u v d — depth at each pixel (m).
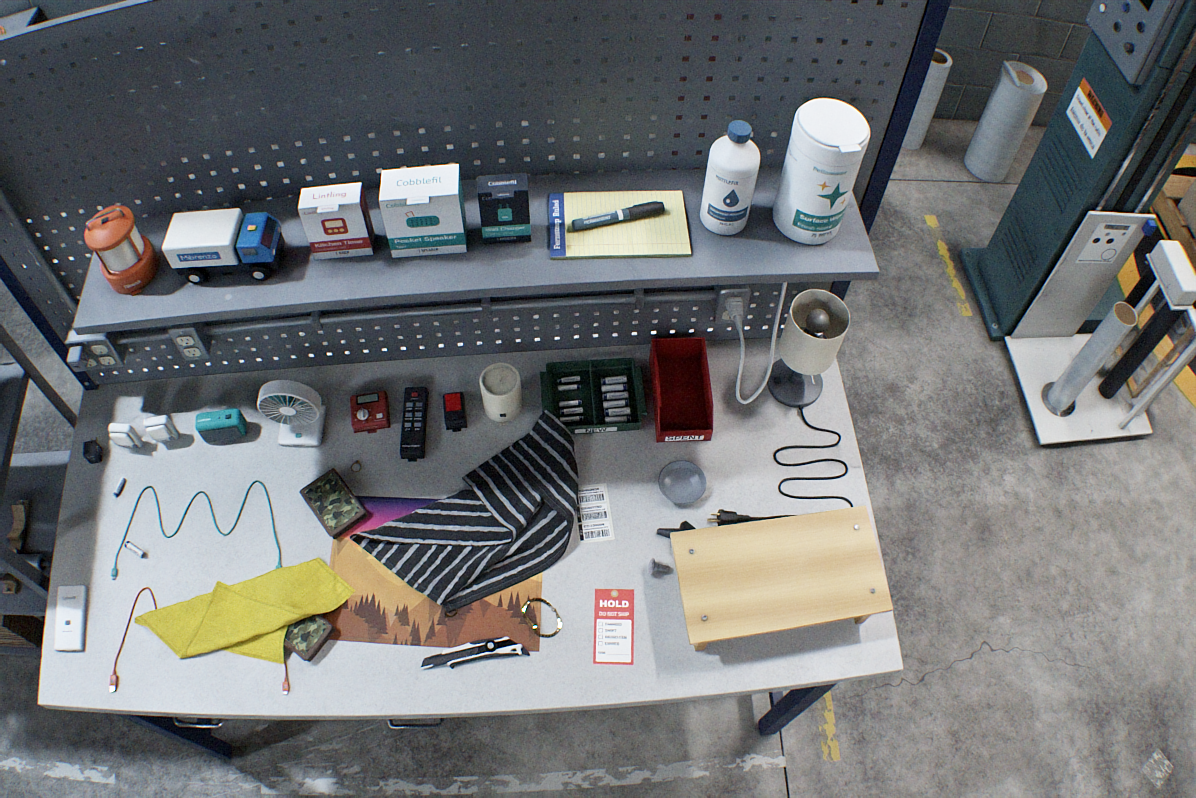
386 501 1.666
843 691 2.382
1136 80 1.918
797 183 1.227
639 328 1.775
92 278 1.277
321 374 1.802
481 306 1.628
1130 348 2.613
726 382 1.809
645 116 1.287
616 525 1.655
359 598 1.571
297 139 1.252
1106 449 2.772
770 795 2.239
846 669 1.523
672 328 1.784
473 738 2.307
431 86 1.198
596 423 1.729
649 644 1.545
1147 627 2.453
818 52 1.190
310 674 1.499
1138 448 2.776
